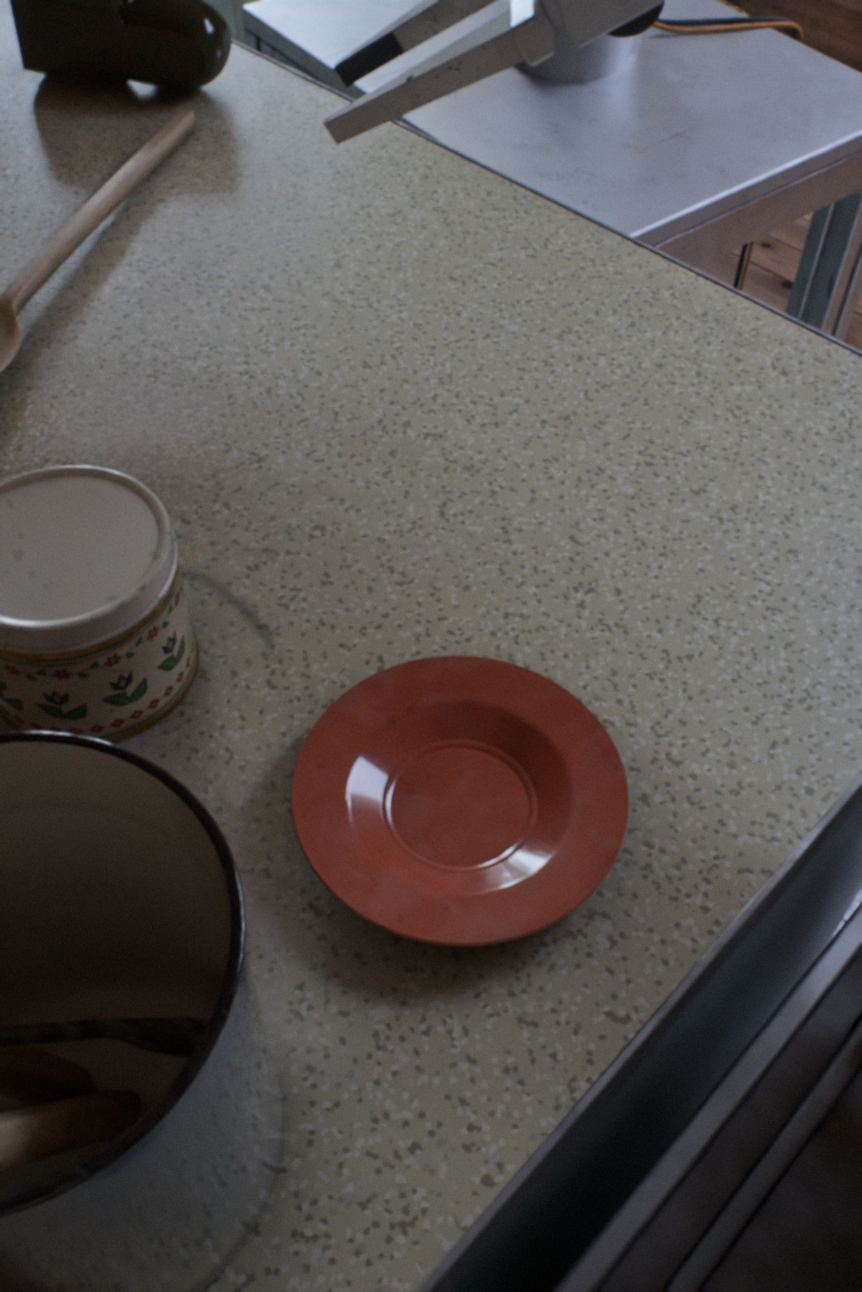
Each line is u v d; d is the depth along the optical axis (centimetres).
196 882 32.8
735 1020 62.5
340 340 61.8
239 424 57.7
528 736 45.3
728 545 53.1
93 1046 38.7
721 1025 58.0
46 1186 23.5
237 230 68.0
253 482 55.2
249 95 77.6
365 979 40.4
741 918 41.9
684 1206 38.1
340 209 69.4
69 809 32.5
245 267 65.7
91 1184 24.5
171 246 66.9
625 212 78.1
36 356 60.7
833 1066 39.4
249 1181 32.8
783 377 60.4
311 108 76.6
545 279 65.4
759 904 42.3
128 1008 39.4
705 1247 35.9
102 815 32.5
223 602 50.7
